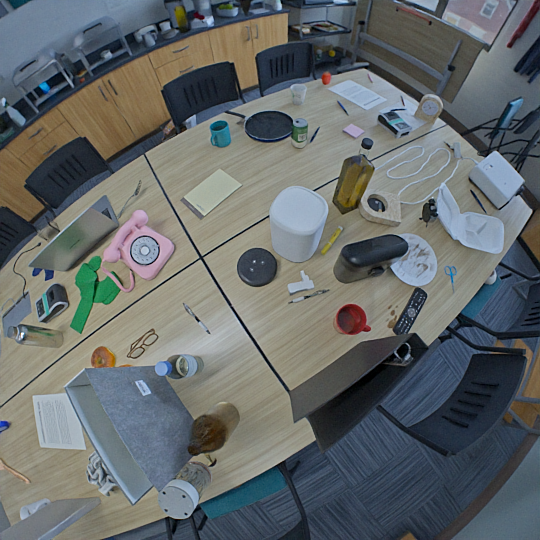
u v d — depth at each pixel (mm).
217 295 742
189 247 799
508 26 917
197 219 834
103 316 726
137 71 1366
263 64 1145
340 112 1022
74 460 553
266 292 742
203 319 719
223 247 794
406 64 1778
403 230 801
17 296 758
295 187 625
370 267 610
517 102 1140
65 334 705
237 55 1718
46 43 948
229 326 711
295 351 683
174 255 791
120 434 334
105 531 467
